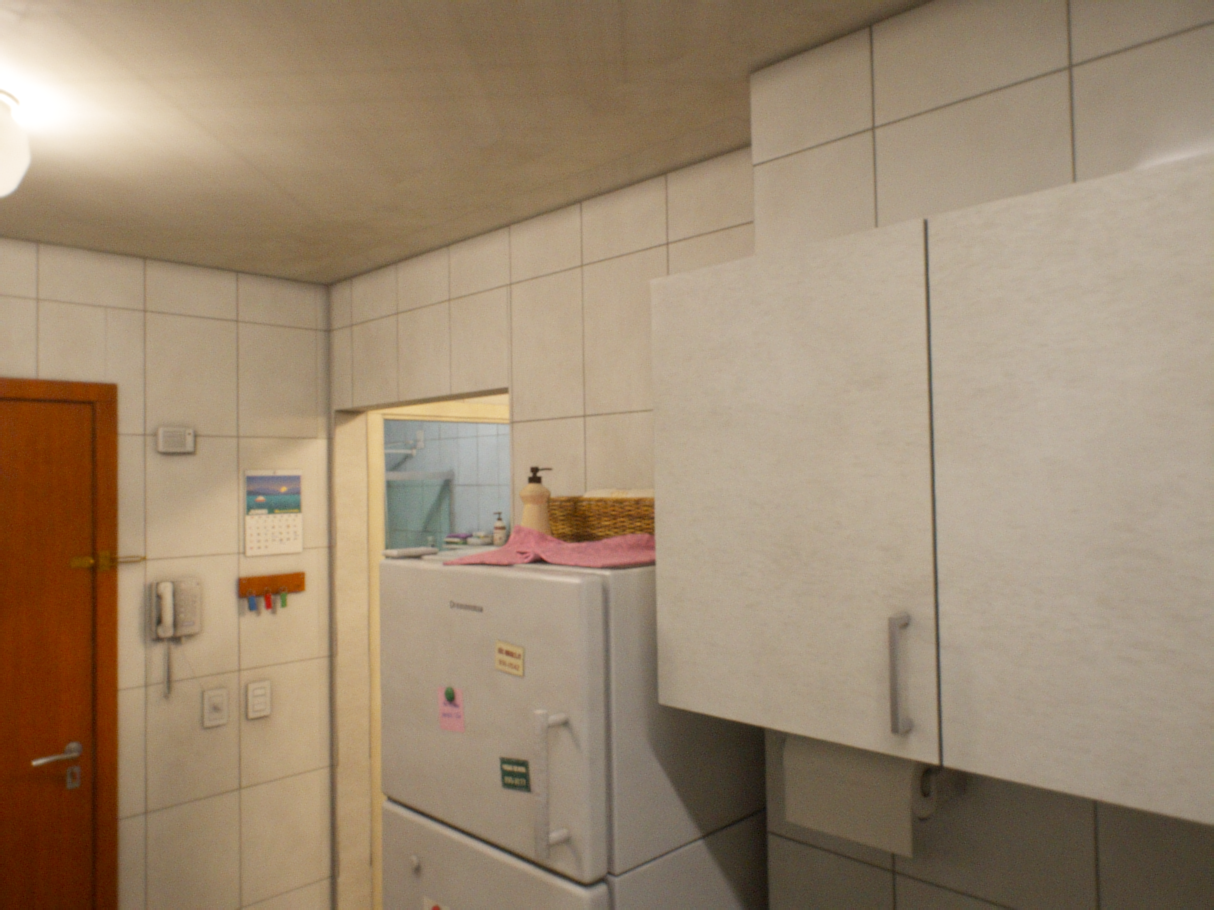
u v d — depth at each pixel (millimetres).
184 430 2997
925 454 1092
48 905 2704
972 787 1371
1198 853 1164
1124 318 941
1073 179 1279
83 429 2812
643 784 1483
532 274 2573
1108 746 948
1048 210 995
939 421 1080
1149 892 1203
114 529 2853
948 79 1407
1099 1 1255
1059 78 1292
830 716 1181
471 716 1599
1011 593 1019
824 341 1192
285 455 3269
